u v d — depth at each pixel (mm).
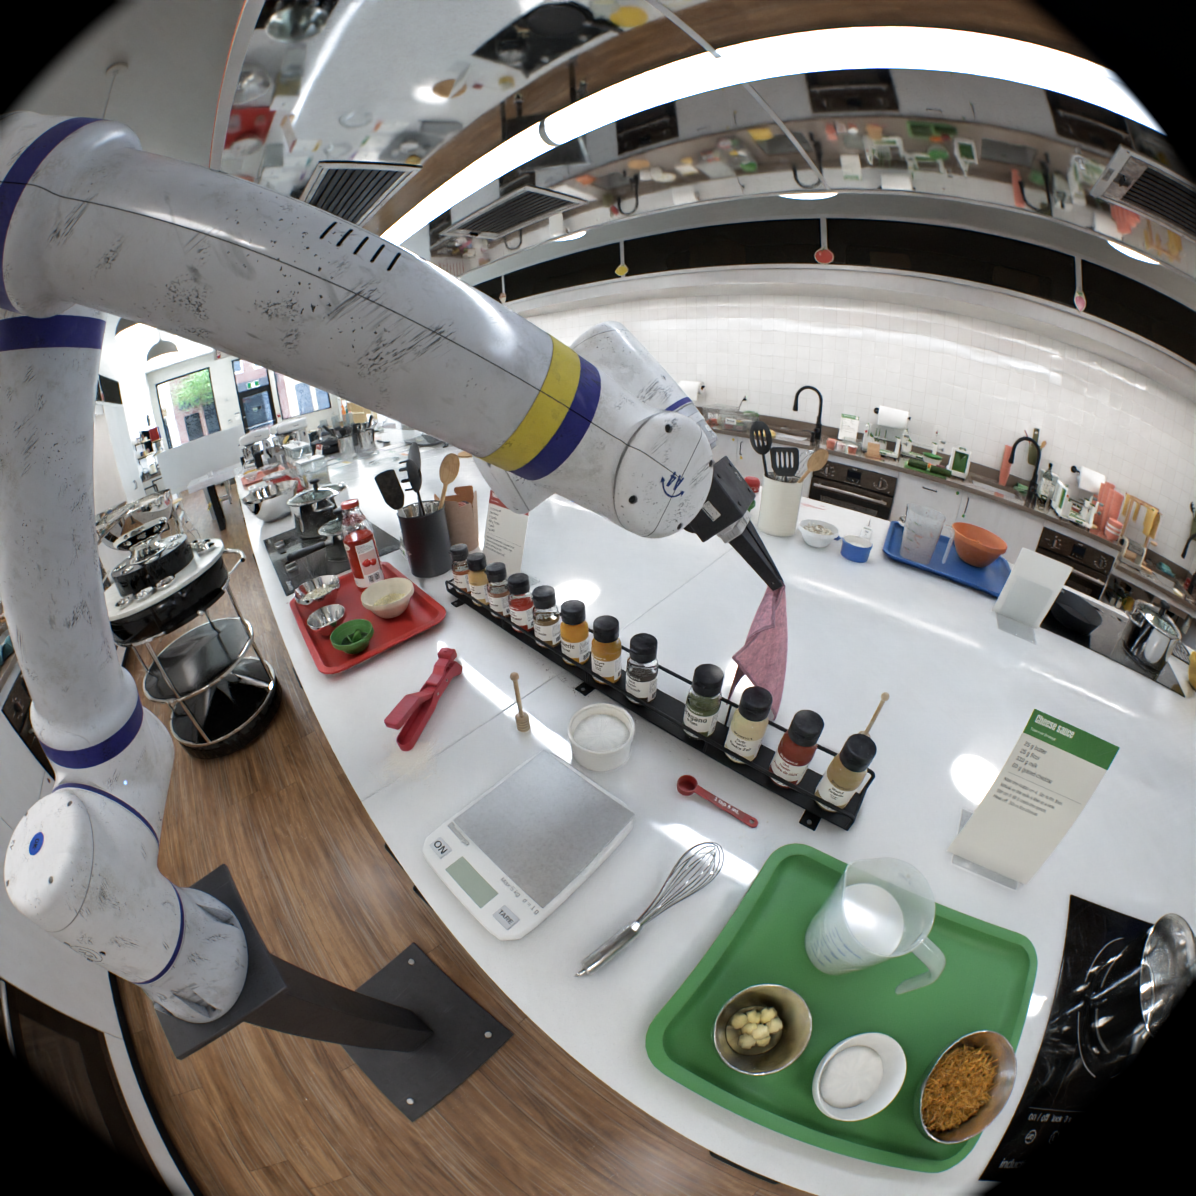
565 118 615
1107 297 671
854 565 979
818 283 2032
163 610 1172
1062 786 227
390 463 2326
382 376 193
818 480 2614
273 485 1673
